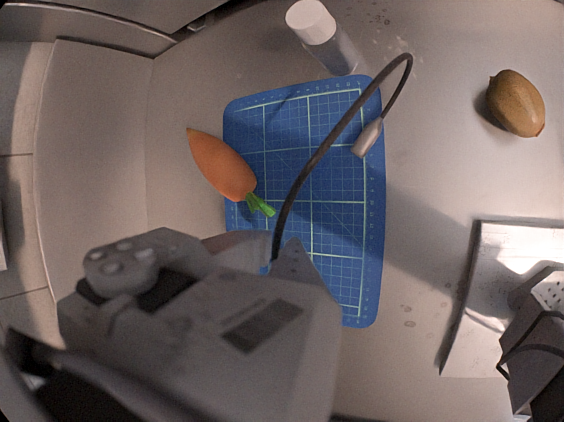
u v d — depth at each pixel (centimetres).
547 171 11.7
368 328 21.6
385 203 19.4
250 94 25.0
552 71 9.2
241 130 25.6
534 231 12.1
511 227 13.3
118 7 18.1
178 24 26.4
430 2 14.2
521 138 12.9
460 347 15.7
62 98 21.6
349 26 18.7
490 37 12.2
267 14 22.7
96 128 27.9
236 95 26.0
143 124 35.6
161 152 34.0
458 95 15.3
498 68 12.7
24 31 11.0
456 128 15.9
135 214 36.0
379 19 17.2
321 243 22.7
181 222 33.1
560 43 7.2
